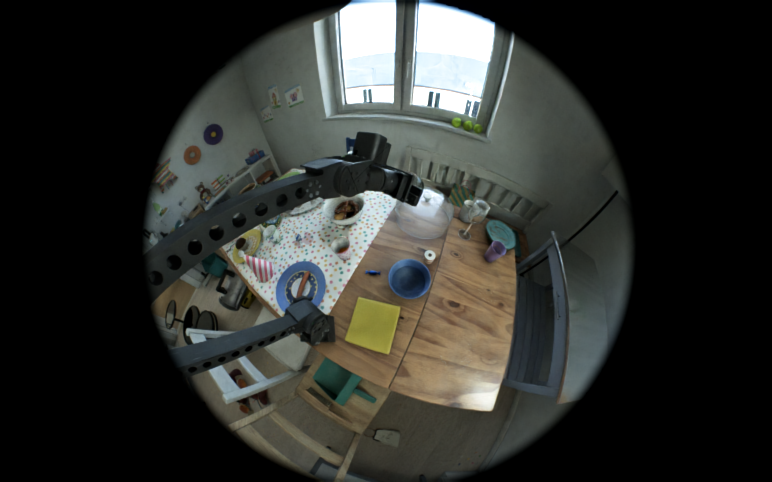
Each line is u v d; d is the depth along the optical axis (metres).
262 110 1.039
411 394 0.317
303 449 0.372
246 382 0.639
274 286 0.501
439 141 0.905
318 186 0.181
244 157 1.292
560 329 0.301
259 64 0.490
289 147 1.478
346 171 0.194
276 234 0.587
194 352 0.062
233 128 0.926
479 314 0.457
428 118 0.910
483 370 0.341
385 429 0.585
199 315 0.627
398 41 0.436
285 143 1.437
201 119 0.470
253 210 0.114
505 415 0.530
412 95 0.806
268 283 0.506
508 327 0.416
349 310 0.472
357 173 0.214
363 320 0.448
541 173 0.668
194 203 0.842
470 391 0.304
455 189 0.972
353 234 0.653
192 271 0.950
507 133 0.625
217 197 0.972
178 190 0.577
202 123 0.511
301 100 0.900
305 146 1.394
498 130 0.643
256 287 0.490
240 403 0.452
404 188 0.330
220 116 0.672
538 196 0.763
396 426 0.611
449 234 0.660
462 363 0.365
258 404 0.545
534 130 0.501
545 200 0.745
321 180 0.181
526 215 0.938
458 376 0.341
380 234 0.654
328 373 0.542
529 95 0.359
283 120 1.138
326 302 0.483
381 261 0.581
